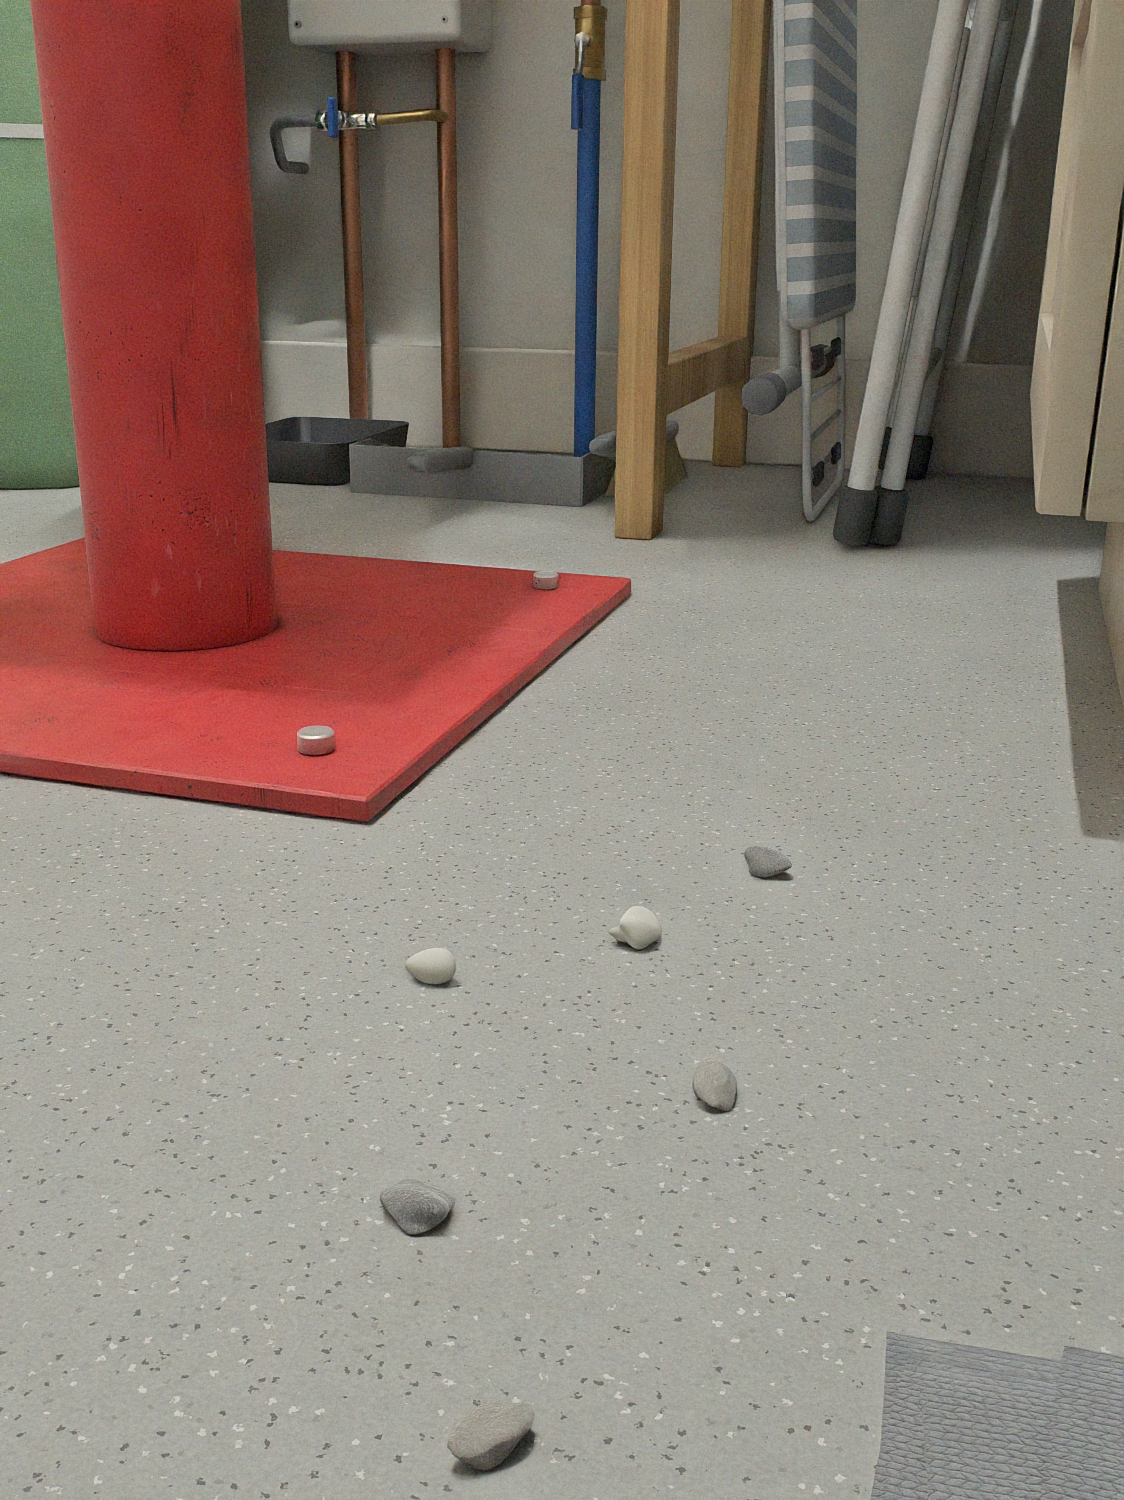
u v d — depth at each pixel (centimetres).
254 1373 33.5
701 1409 32.6
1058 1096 44.5
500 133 164.0
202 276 79.8
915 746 74.9
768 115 155.2
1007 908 57.0
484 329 171.8
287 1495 30.3
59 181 78.6
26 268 138.4
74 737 71.2
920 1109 43.8
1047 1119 43.4
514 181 165.3
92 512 84.7
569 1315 35.4
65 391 143.0
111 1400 32.7
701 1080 43.9
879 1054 46.7
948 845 62.8
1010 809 66.8
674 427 152.2
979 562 117.3
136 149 76.6
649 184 115.0
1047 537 127.2
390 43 154.3
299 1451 31.4
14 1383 33.1
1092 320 57.3
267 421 182.3
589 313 161.5
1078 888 58.8
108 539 84.4
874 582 110.2
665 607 102.3
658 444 122.9
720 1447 31.6
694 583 109.4
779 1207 39.4
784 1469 31.0
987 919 56.0
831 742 75.4
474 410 173.8
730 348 151.0
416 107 165.9
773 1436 31.9
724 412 162.3
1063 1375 32.3
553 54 159.6
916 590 107.8
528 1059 46.3
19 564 107.6
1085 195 56.0
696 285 163.0
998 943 54.1
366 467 144.6
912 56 149.4
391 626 91.7
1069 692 84.0
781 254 121.2
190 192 78.2
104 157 76.7
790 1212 39.2
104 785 68.1
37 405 142.6
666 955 53.0
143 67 75.4
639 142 114.3
